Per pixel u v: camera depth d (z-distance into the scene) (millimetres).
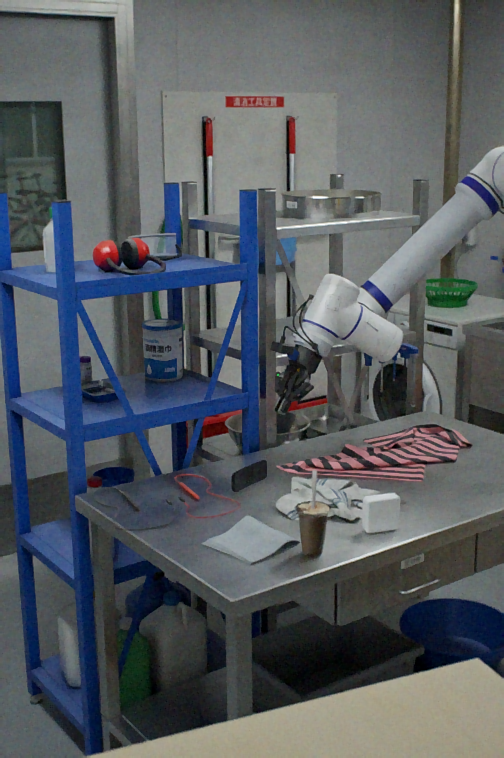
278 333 2999
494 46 4535
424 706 1634
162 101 3864
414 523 2221
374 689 1684
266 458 2653
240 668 1953
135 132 3826
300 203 2872
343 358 4708
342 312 2452
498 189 2569
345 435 2838
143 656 2672
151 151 3890
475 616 2897
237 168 4128
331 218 2852
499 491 2405
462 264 4906
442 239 2610
